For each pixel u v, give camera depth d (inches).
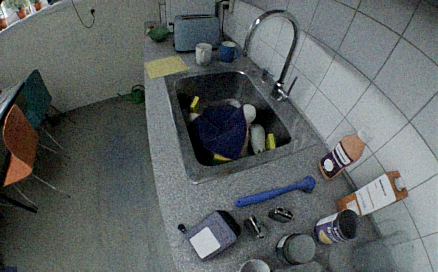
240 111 25.42
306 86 23.21
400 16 7.80
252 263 12.96
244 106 25.39
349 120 17.57
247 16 31.56
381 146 13.90
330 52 17.31
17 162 30.77
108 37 50.05
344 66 16.13
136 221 44.44
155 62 31.19
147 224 44.45
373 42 11.64
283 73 23.00
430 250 7.34
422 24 6.20
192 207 15.80
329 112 20.38
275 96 26.18
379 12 9.56
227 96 35.44
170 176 17.50
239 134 24.89
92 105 69.57
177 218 14.98
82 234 38.45
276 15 14.95
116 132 62.93
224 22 42.55
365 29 11.86
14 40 28.67
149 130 20.86
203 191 16.91
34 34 32.77
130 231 42.34
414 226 9.83
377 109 13.60
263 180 18.25
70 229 38.27
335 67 17.40
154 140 20.02
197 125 26.78
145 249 40.02
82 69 54.28
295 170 19.35
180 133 20.88
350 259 12.90
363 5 10.75
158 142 19.91
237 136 24.83
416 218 9.73
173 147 19.71
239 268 11.42
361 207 13.03
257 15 28.37
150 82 26.99
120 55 58.09
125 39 53.86
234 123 26.97
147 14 49.75
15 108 24.86
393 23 8.78
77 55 48.86
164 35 36.13
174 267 38.23
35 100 36.54
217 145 24.48
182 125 21.72
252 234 13.85
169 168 18.05
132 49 58.43
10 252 25.32
